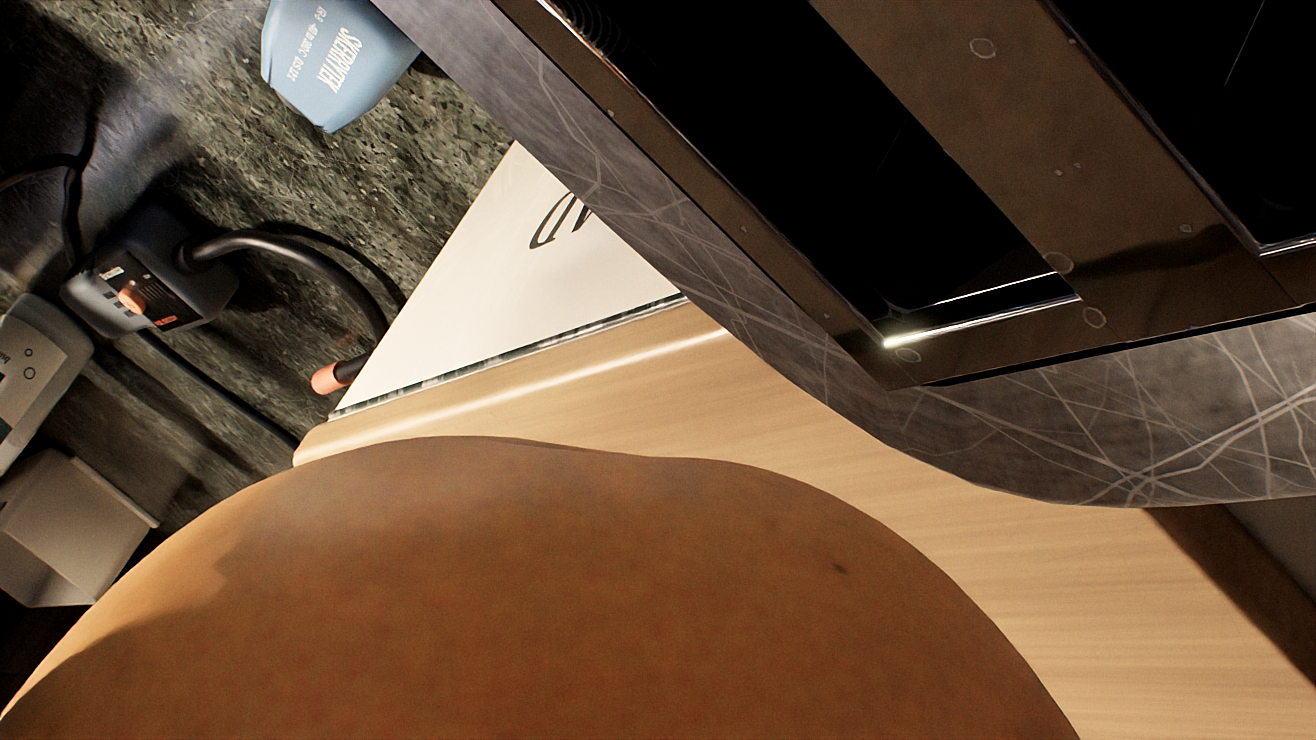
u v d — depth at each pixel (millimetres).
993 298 192
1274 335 168
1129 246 168
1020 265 192
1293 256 157
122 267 872
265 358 966
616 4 193
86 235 964
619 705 61
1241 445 186
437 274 574
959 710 67
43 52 796
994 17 153
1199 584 316
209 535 72
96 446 1342
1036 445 208
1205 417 185
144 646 67
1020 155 166
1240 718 349
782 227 201
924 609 71
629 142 203
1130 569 326
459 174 673
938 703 66
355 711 60
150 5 700
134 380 1141
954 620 73
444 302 542
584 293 434
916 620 70
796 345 220
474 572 64
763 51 203
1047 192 168
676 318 361
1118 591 335
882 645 67
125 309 925
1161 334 176
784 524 72
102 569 1413
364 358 847
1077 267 175
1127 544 319
